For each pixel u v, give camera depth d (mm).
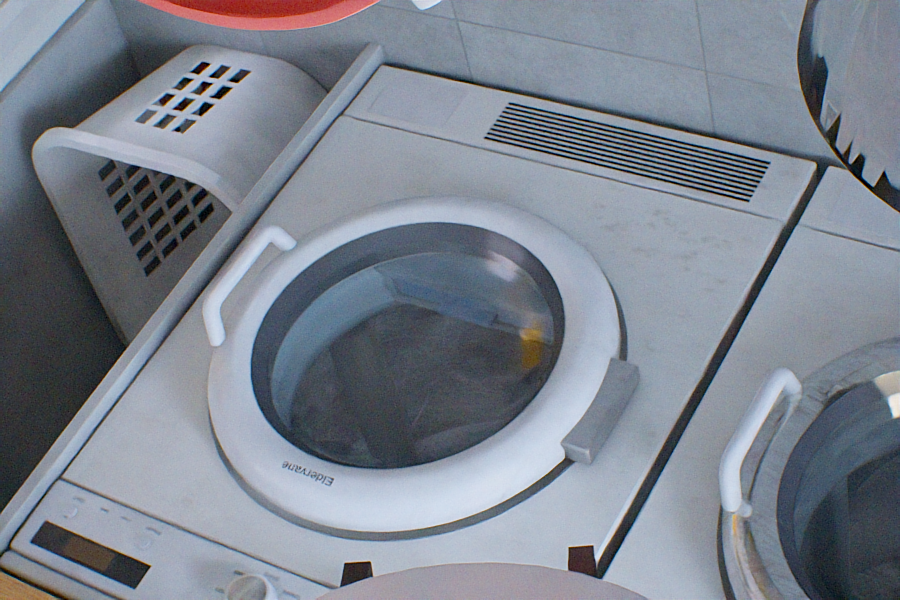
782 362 1793
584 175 2032
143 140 2261
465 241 1963
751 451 1672
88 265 2507
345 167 2123
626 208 1983
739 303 1860
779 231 1918
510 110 2136
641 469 1739
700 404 1780
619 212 1981
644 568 1661
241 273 1916
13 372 2492
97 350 2653
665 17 1949
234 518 1799
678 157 2023
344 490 1737
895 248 1868
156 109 2315
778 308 1842
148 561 1778
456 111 2154
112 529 1815
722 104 2009
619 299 1895
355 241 1978
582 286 1853
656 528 1689
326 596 237
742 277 1880
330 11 394
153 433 1899
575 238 1968
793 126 1976
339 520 1743
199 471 1850
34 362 2529
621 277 1915
